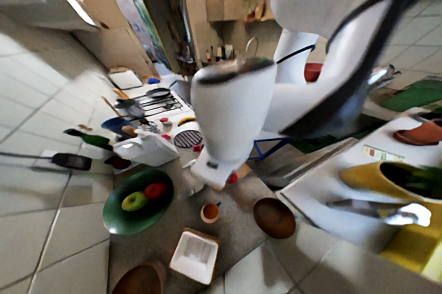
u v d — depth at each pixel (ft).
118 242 1.022
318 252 0.643
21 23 1.652
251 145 0.474
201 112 0.294
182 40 11.029
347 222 0.833
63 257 0.743
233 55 6.179
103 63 4.174
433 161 1.127
